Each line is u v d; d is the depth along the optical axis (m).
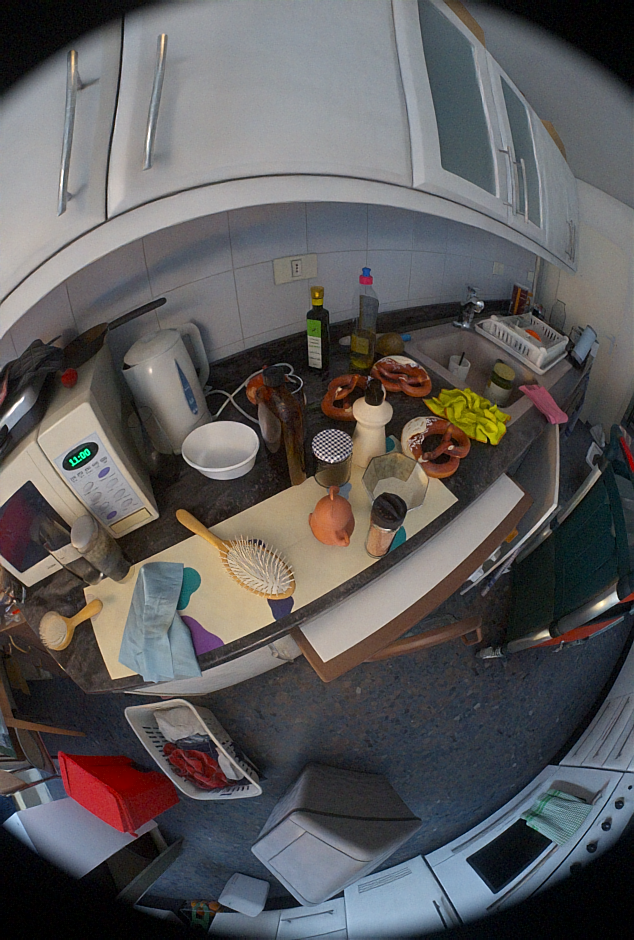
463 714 0.778
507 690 0.802
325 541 0.450
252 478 0.563
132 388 0.466
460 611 1.155
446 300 1.034
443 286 0.969
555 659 0.818
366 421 0.479
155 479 0.563
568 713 0.457
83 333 0.410
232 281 0.600
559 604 0.619
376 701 0.907
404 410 0.681
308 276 0.688
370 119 0.152
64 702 0.510
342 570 0.444
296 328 0.797
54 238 0.103
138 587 0.406
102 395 0.371
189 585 0.422
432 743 0.693
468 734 0.678
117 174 0.096
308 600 0.413
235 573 0.427
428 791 0.427
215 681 0.618
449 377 0.768
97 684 0.253
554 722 0.471
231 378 0.769
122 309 0.479
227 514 0.512
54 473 0.295
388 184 0.294
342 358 0.830
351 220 0.616
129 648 0.327
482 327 1.027
